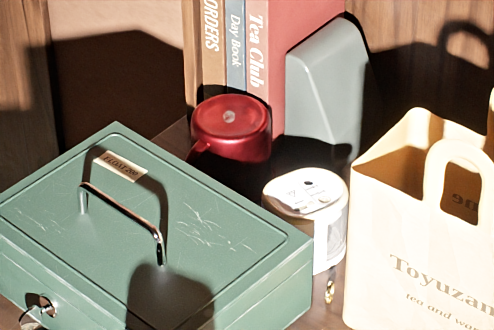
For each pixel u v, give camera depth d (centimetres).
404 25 126.4
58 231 109.1
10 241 108.2
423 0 123.1
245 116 122.9
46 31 170.0
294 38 124.4
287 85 125.1
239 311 103.9
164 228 109.3
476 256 97.0
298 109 125.8
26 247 107.6
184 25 127.3
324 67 123.7
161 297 102.8
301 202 114.3
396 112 133.5
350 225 104.4
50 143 183.1
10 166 198.2
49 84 175.3
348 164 129.4
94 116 174.7
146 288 103.6
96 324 104.0
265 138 122.0
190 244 107.7
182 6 126.0
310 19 125.4
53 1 167.2
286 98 126.2
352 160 129.9
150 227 104.0
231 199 112.2
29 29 171.5
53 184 114.0
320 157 127.3
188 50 128.9
